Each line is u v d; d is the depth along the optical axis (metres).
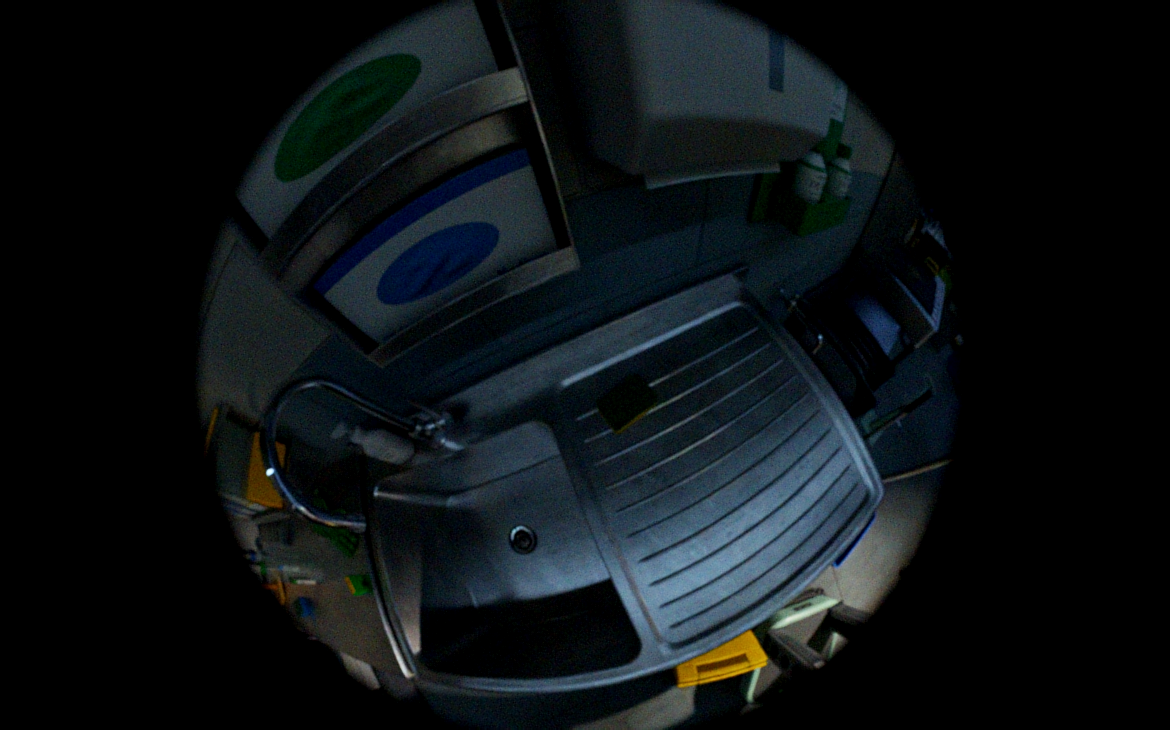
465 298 0.215
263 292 0.133
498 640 0.344
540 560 0.530
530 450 0.566
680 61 0.068
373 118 0.074
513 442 0.495
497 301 0.233
